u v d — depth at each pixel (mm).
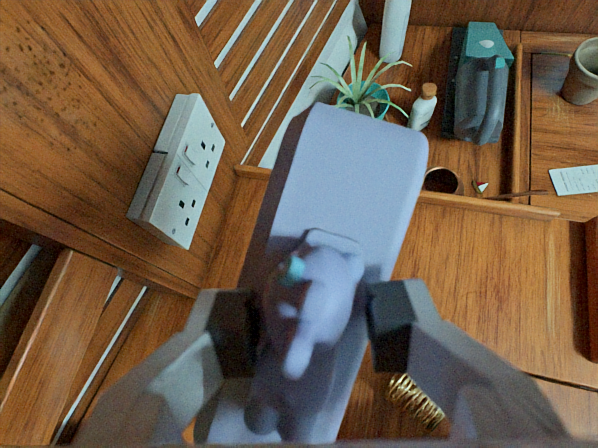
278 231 105
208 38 429
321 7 688
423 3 855
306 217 104
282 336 78
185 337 81
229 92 511
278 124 707
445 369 73
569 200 695
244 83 541
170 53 351
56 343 274
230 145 527
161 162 342
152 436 61
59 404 288
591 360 416
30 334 254
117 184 309
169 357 76
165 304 512
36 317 257
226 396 109
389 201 102
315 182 104
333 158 103
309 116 107
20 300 311
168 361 75
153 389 71
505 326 441
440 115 803
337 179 103
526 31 854
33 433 267
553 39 835
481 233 487
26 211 233
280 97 684
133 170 327
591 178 703
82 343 301
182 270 449
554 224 478
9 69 207
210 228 509
